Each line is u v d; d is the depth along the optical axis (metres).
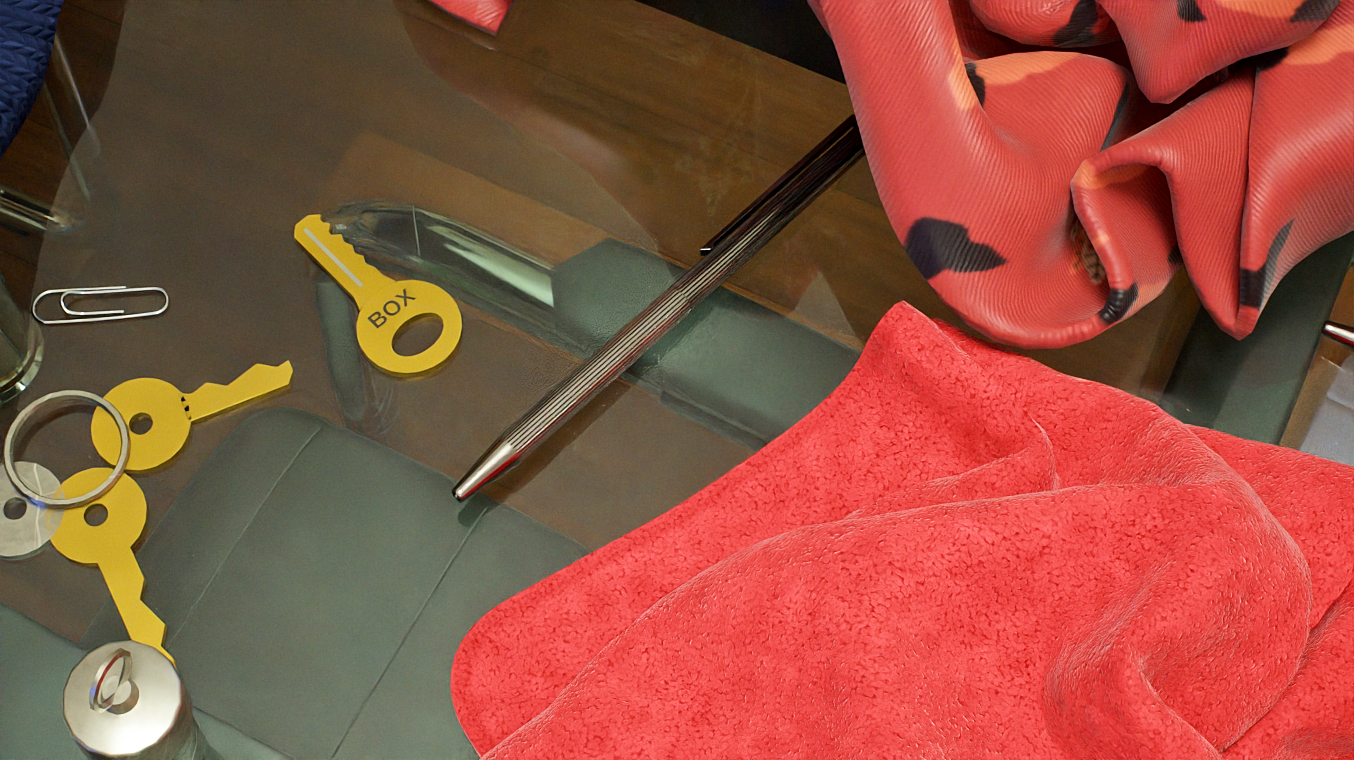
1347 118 0.472
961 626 0.441
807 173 0.527
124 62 1.481
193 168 1.439
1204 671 0.427
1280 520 0.464
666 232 1.408
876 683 0.427
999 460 0.473
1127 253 0.488
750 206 0.525
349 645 0.776
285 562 0.791
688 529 0.489
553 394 0.498
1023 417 0.474
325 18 1.494
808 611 0.440
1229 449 0.487
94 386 1.364
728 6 0.689
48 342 1.380
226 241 1.412
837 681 0.432
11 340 1.327
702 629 0.455
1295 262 0.501
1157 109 0.527
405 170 1.434
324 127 1.452
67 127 1.256
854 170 1.428
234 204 1.425
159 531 0.815
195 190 1.431
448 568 0.790
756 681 0.445
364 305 0.517
